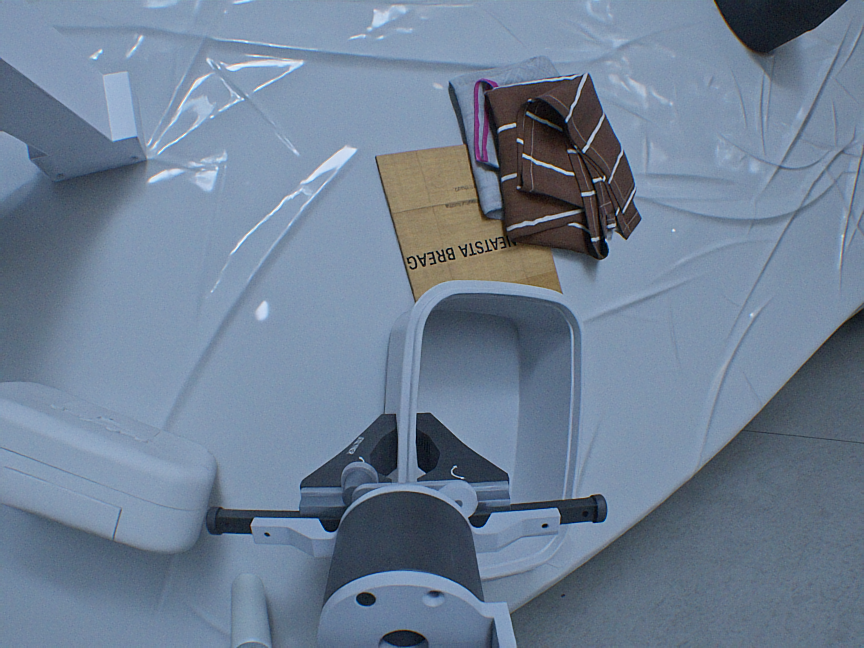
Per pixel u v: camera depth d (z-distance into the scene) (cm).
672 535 95.4
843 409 112.8
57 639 24.5
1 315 24.4
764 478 100.1
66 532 25.2
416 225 34.2
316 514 20.0
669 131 45.8
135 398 27.4
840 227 60.9
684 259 45.3
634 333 42.1
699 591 75.3
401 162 34.0
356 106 33.4
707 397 45.2
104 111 23.2
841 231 60.8
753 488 98.4
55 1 25.6
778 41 52.1
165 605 27.2
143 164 27.7
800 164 56.9
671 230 44.8
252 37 30.4
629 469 40.7
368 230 33.4
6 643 23.5
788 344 51.3
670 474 42.1
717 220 47.9
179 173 28.7
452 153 35.5
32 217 25.1
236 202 30.1
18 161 24.8
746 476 104.5
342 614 13.4
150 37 27.8
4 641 23.5
